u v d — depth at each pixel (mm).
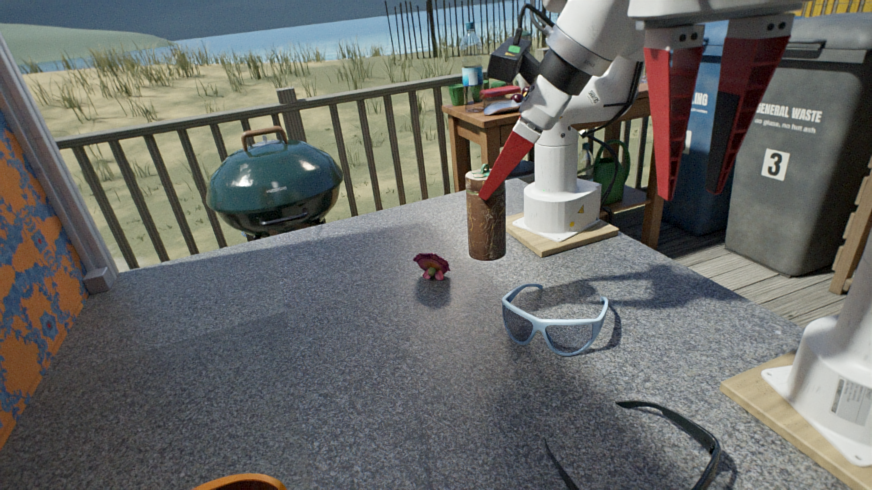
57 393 664
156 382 663
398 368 635
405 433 536
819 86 1752
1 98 781
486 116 1838
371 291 821
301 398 604
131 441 569
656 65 304
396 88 2063
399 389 600
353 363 654
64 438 585
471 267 859
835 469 434
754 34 289
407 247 960
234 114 1883
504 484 466
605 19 464
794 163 1922
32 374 680
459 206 1127
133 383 666
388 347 678
